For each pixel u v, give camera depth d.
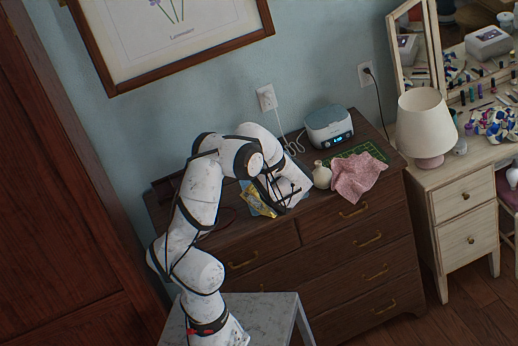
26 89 1.812
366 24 2.922
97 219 2.112
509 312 3.277
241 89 2.818
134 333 2.406
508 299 3.335
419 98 2.891
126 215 2.805
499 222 3.727
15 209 1.972
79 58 2.453
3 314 2.129
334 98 3.043
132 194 2.837
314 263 2.814
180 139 2.809
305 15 2.775
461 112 3.187
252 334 2.200
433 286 3.466
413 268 3.110
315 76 2.943
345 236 2.813
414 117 2.731
